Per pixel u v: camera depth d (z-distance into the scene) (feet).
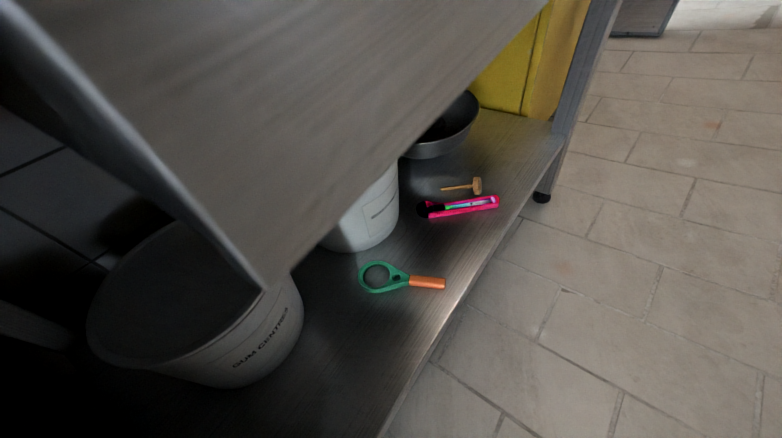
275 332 1.534
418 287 1.863
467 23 0.598
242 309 1.287
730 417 1.952
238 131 0.328
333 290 1.938
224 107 0.309
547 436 1.973
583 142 3.425
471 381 2.193
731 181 2.873
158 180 0.319
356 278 1.965
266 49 0.321
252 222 0.383
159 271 1.483
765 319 2.222
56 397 1.999
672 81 3.787
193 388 1.719
